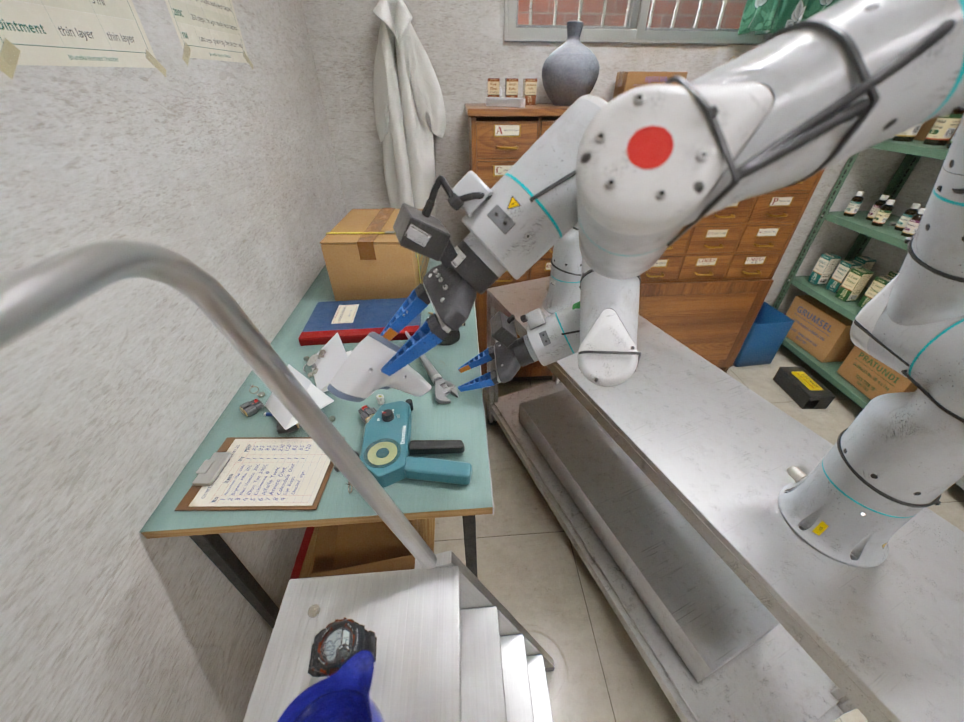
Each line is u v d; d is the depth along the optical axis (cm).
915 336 48.9
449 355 100.0
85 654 52.0
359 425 79.6
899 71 23.6
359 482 42.9
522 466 164.6
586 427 149.8
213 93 84.8
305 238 131.7
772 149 24.3
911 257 46.3
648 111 25.6
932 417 47.8
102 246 21.6
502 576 128.1
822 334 205.3
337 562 112.2
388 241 111.9
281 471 69.6
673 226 28.3
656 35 152.4
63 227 51.5
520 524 143.1
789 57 24.8
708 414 90.0
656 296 179.0
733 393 96.1
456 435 77.5
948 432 47.1
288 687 45.2
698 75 160.5
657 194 25.1
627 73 145.3
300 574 110.0
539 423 151.4
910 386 166.5
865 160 186.8
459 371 90.2
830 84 24.1
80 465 52.4
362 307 116.0
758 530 66.8
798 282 214.1
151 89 67.5
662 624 102.1
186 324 73.5
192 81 78.2
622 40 150.4
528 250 41.7
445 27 144.9
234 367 88.1
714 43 153.3
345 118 159.5
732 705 90.8
